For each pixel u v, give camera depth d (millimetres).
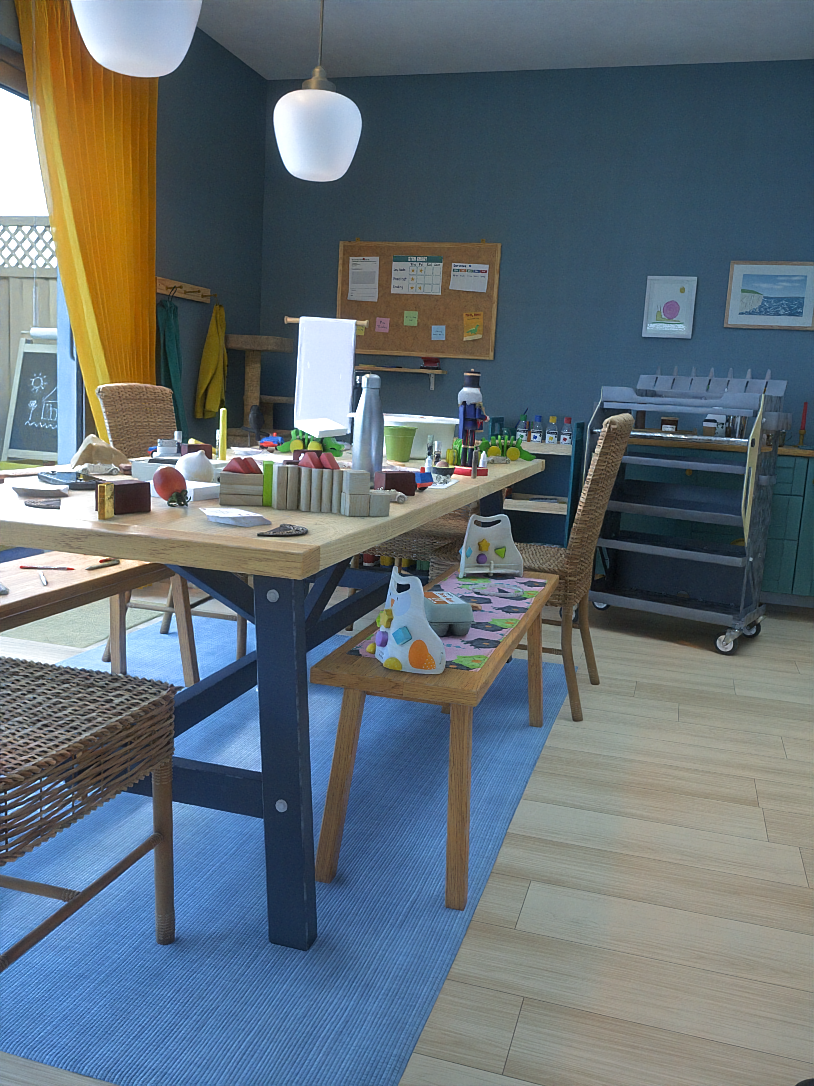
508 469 3003
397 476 2082
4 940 1629
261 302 5412
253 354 5003
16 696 1522
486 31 4339
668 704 3119
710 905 1880
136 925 1694
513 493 5116
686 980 1631
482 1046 1438
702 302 4741
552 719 2900
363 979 1576
